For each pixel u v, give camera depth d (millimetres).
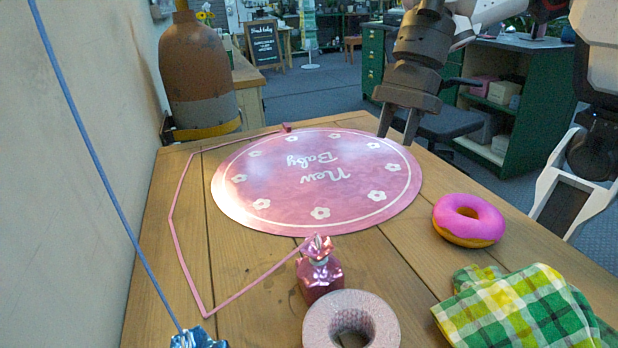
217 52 823
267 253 429
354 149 690
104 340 292
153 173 650
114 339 313
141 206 529
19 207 216
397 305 347
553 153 728
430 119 1903
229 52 1420
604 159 638
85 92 388
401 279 378
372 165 623
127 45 667
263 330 328
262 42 5014
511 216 468
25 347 185
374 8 7196
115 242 383
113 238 380
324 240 348
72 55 366
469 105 2357
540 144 2107
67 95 133
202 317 344
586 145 663
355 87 4404
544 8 664
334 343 311
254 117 1372
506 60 2336
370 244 435
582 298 295
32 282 211
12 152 220
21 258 205
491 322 281
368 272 391
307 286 331
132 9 793
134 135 584
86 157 354
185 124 872
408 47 454
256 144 743
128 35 694
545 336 267
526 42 1836
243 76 1339
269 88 4580
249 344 314
